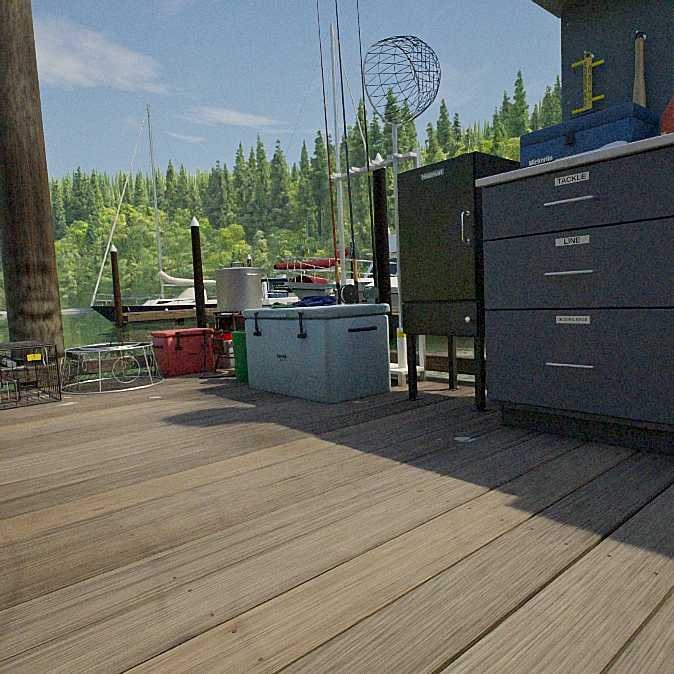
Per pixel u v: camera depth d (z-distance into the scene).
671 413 1.358
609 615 0.757
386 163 2.796
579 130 1.657
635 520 1.054
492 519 1.088
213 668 0.685
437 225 2.107
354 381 2.407
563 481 1.280
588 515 1.085
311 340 2.379
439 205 2.090
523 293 1.650
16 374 3.142
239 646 0.727
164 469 1.520
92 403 2.622
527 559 0.921
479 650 0.696
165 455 1.661
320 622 0.771
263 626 0.768
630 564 0.890
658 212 1.339
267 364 2.691
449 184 2.044
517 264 1.656
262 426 1.980
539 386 1.637
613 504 1.132
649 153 1.342
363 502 1.210
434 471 1.395
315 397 2.396
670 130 1.511
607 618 0.750
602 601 0.791
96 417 2.285
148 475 1.473
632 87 1.873
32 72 3.380
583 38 1.987
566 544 0.967
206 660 0.701
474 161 1.962
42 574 0.950
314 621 0.774
